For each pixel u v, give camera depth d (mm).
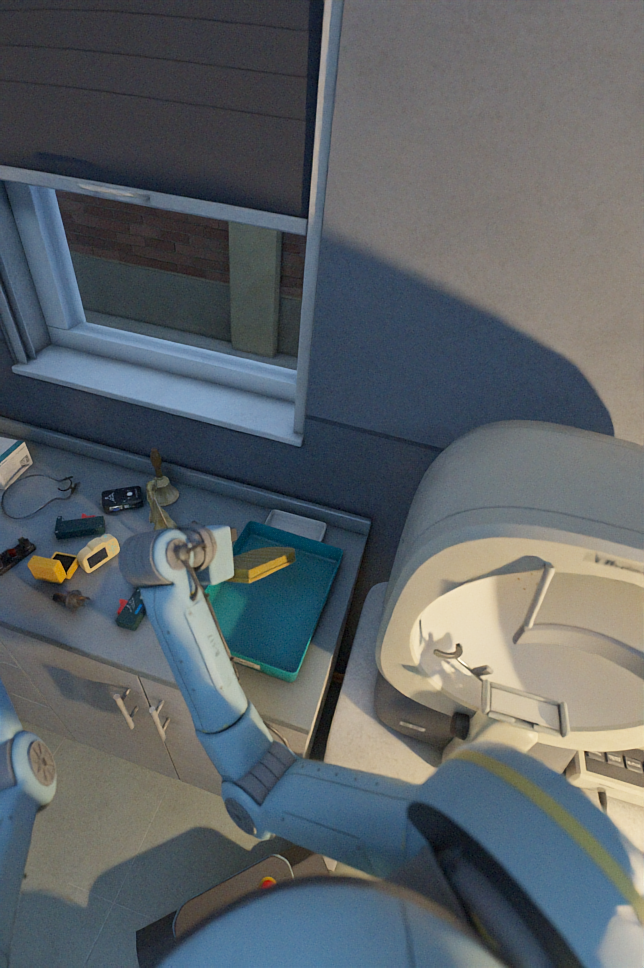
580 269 710
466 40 582
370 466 1071
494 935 304
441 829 365
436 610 810
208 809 1415
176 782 1459
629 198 639
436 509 624
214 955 241
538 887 289
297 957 237
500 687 722
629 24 531
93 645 890
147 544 556
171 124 756
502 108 615
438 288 785
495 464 623
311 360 938
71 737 1407
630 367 781
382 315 841
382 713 937
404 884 346
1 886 405
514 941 300
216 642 607
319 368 944
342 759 899
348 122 671
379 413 974
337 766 579
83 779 1433
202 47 682
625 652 560
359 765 894
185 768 1261
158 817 1384
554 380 831
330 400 986
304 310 889
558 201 664
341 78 640
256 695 856
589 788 888
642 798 859
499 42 575
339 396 974
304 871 1226
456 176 678
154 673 864
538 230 693
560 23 549
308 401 1003
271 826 570
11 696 1289
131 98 746
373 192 720
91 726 1251
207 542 631
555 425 726
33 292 1172
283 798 556
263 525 1113
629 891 289
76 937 1163
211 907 1071
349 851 474
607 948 270
